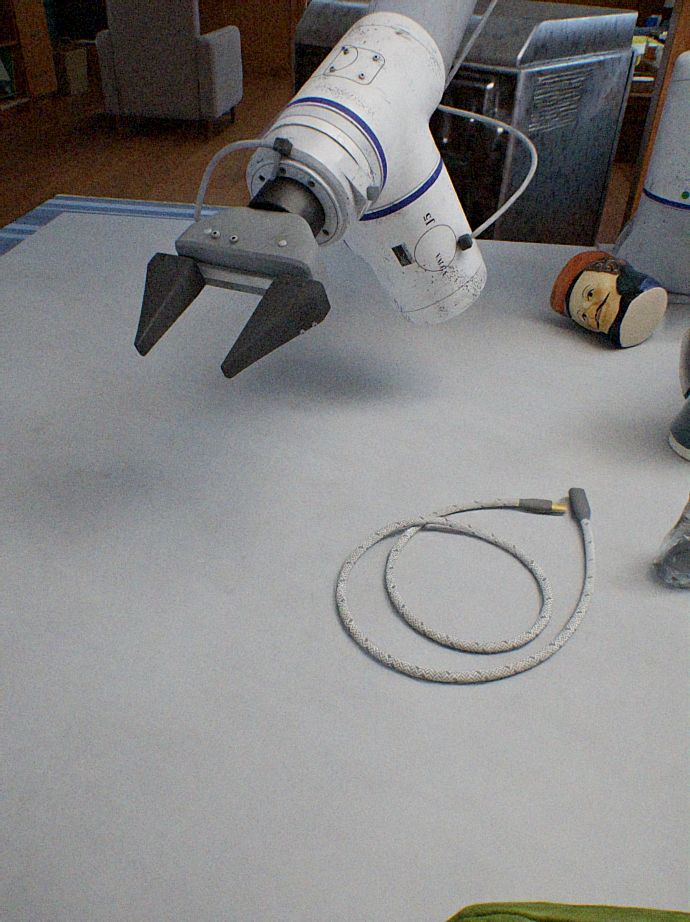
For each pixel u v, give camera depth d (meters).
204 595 0.558
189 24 4.418
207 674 0.499
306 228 0.531
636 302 0.869
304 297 0.501
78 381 0.815
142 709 0.475
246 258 0.533
